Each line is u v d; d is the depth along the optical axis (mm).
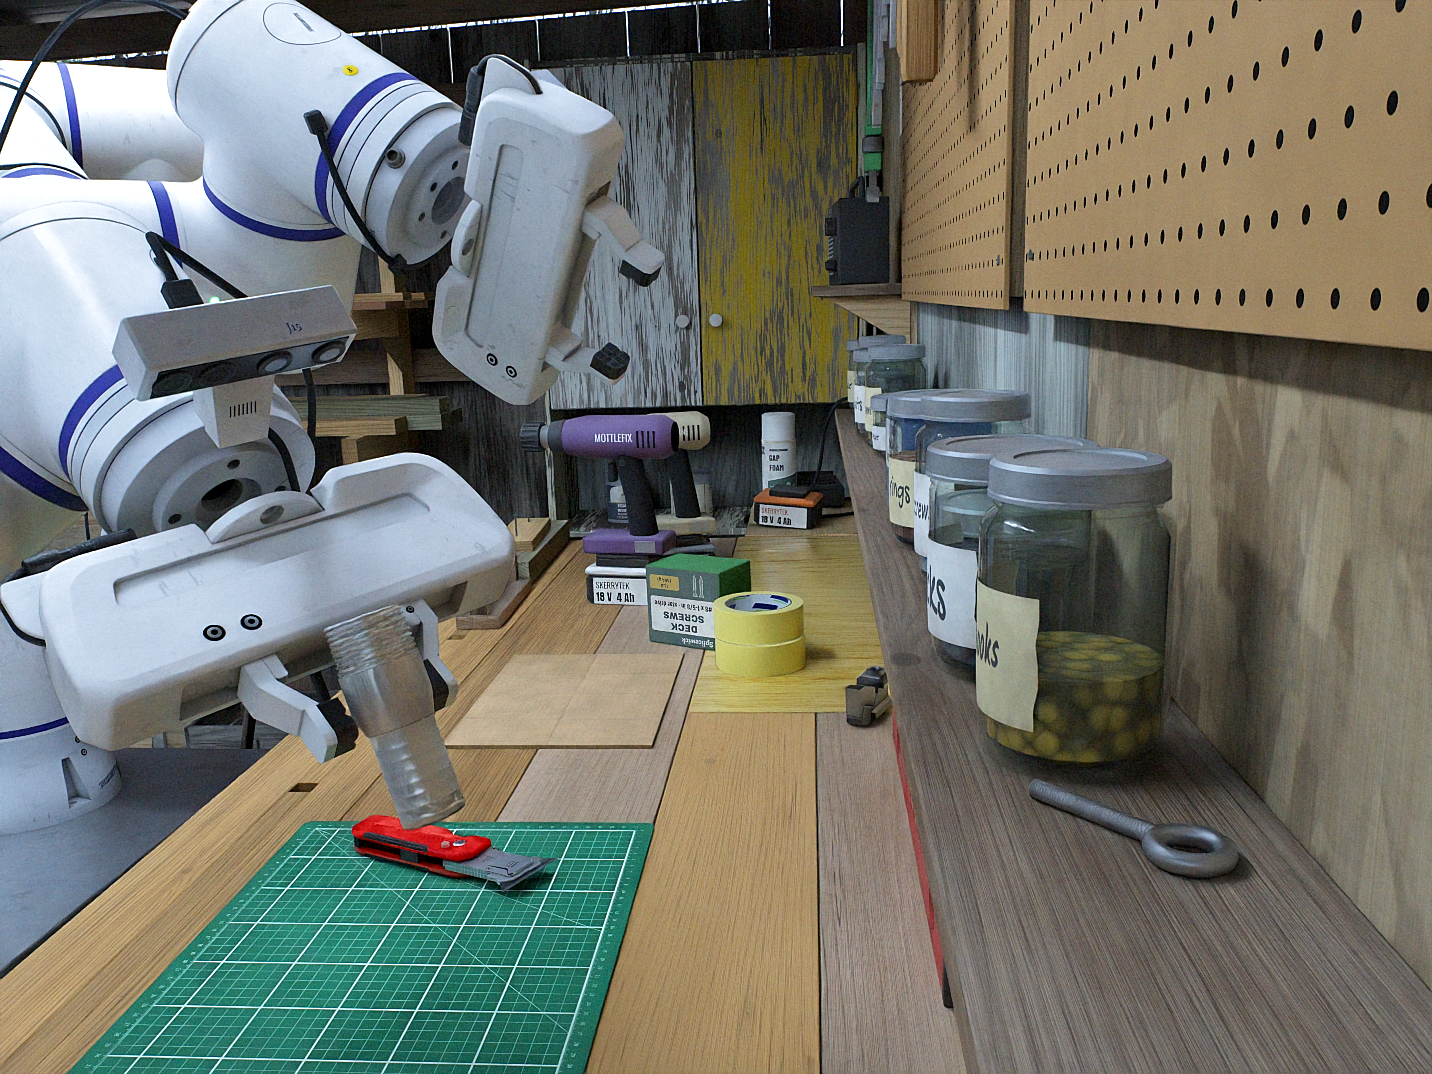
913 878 875
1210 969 349
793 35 3000
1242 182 418
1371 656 373
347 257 768
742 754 1120
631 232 649
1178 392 565
